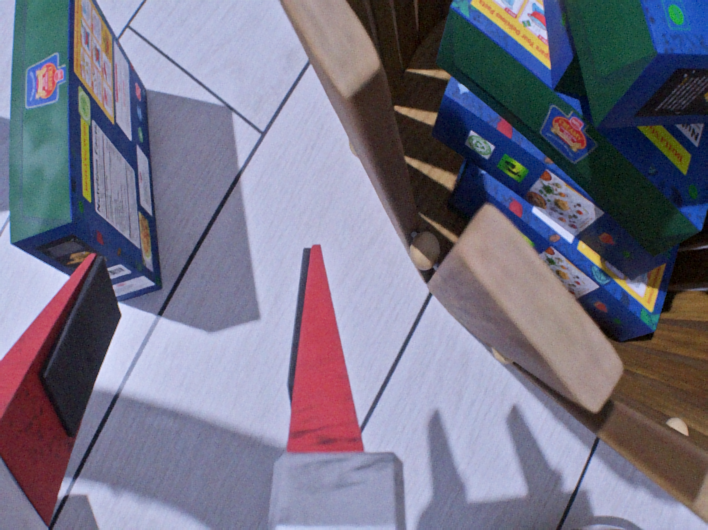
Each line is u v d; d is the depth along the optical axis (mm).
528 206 251
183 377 325
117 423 318
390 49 305
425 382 327
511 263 54
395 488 62
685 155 179
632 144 179
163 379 324
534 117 202
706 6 108
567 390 54
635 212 197
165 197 347
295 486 62
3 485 72
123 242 272
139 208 310
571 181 215
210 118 358
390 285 338
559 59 175
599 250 243
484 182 252
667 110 132
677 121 139
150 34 371
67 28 227
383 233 345
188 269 338
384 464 64
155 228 339
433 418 323
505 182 249
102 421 318
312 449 71
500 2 189
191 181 349
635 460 67
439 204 326
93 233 231
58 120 218
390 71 315
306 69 366
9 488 74
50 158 214
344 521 59
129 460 314
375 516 59
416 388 326
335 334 88
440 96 340
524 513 312
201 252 340
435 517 311
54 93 220
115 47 298
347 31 58
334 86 59
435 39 348
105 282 112
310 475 64
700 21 107
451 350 331
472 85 217
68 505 306
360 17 238
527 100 198
